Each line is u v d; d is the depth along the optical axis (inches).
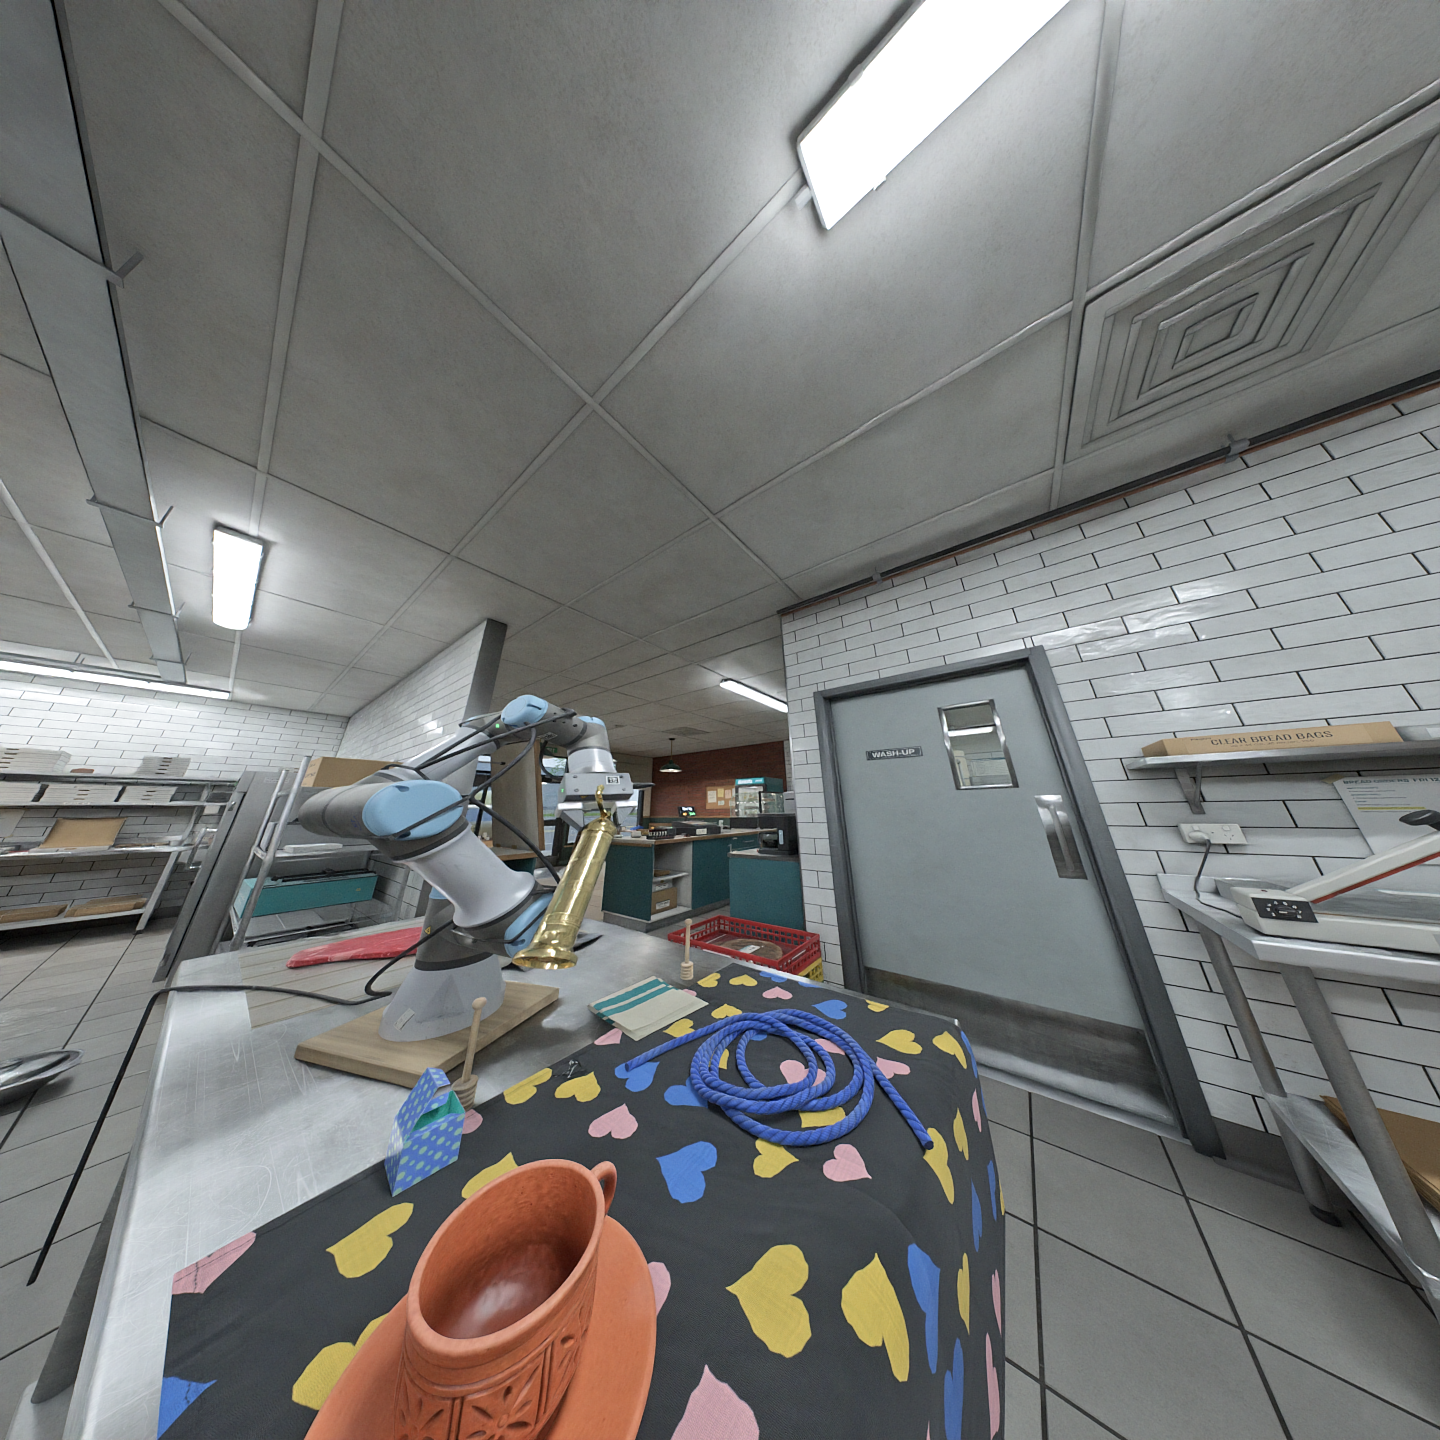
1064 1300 28.61
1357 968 25.96
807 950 69.01
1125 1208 35.08
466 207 31.04
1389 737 35.26
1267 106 27.02
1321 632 44.99
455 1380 5.68
